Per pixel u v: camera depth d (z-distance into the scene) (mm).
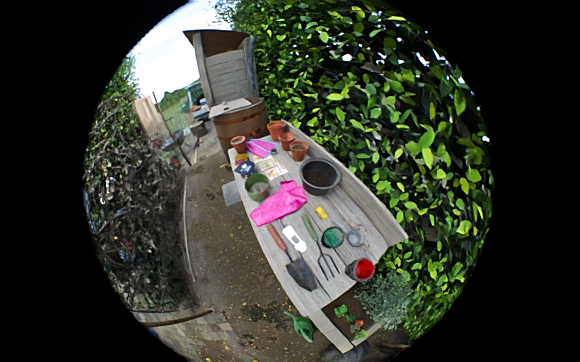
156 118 854
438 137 271
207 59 582
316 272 364
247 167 632
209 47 722
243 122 804
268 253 417
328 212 523
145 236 586
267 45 584
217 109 791
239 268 977
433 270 164
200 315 414
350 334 287
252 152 792
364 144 490
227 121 764
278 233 470
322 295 302
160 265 589
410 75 141
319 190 521
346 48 319
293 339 458
